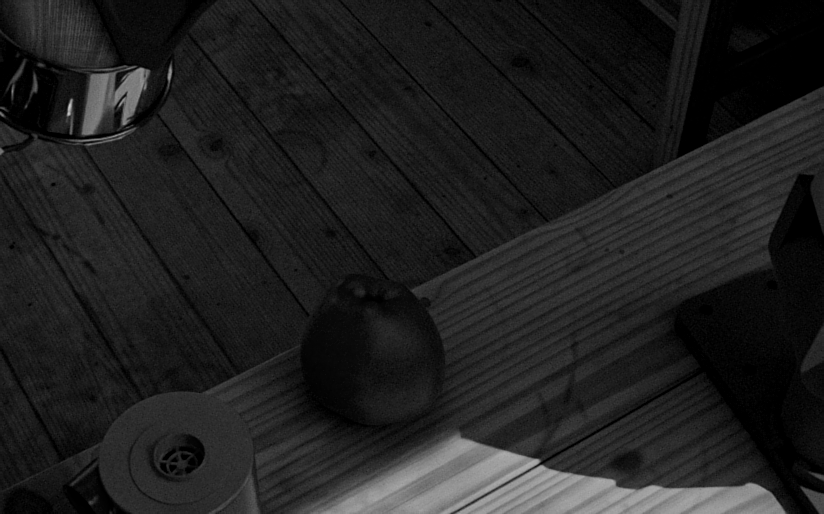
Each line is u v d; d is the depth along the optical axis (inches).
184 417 22.08
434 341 25.62
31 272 73.70
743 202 30.49
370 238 75.47
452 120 81.53
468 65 84.37
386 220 76.31
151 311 72.12
